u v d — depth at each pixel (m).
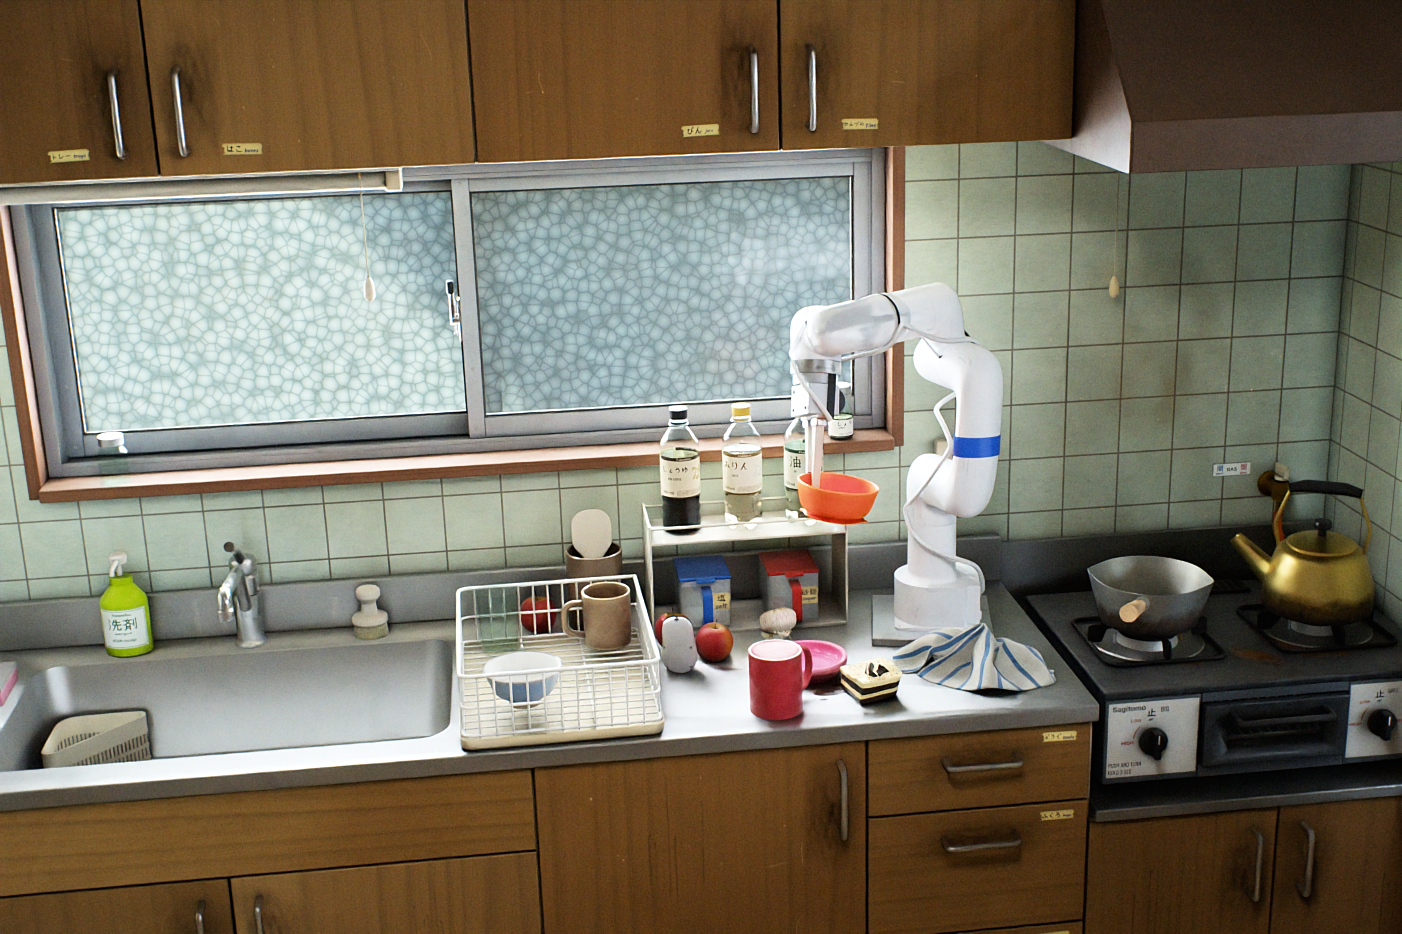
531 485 2.992
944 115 2.531
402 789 2.531
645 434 3.044
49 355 2.895
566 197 2.932
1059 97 2.546
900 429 3.047
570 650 2.819
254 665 2.919
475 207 2.917
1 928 2.513
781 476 3.045
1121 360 3.065
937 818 2.659
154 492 2.885
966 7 2.491
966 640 2.742
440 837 2.561
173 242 2.903
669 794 2.589
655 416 3.049
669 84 2.468
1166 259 3.022
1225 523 3.182
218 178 2.578
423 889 2.582
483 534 3.006
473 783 2.543
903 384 3.024
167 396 2.975
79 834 2.486
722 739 2.563
